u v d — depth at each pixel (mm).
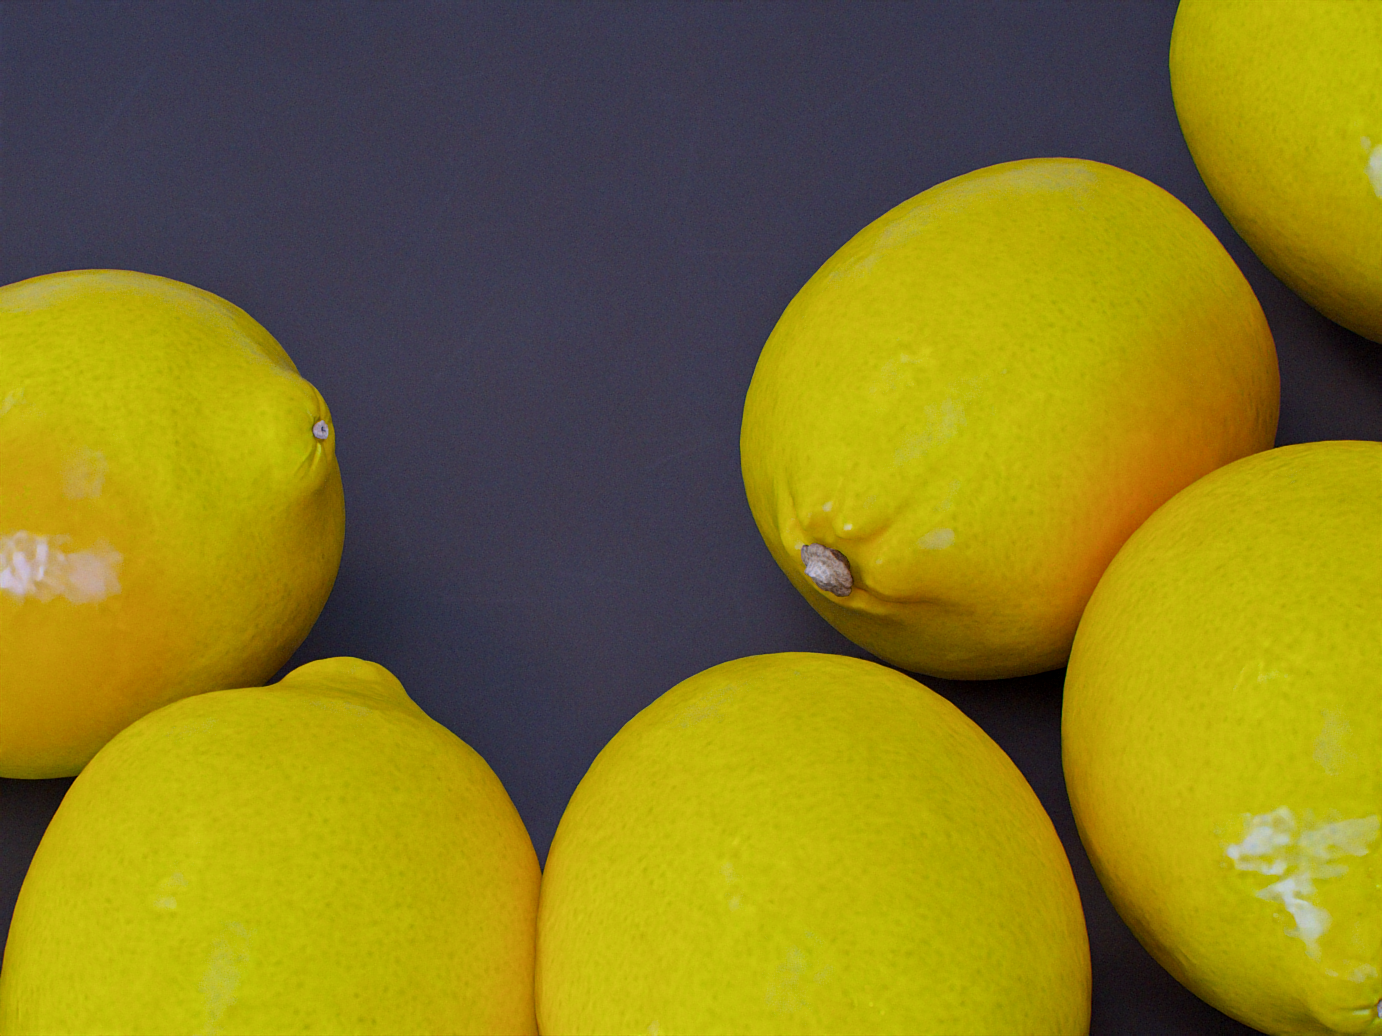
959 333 411
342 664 403
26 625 416
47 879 381
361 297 512
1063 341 410
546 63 542
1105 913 425
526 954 383
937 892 361
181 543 413
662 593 467
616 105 534
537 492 482
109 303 423
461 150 531
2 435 414
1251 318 431
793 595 464
